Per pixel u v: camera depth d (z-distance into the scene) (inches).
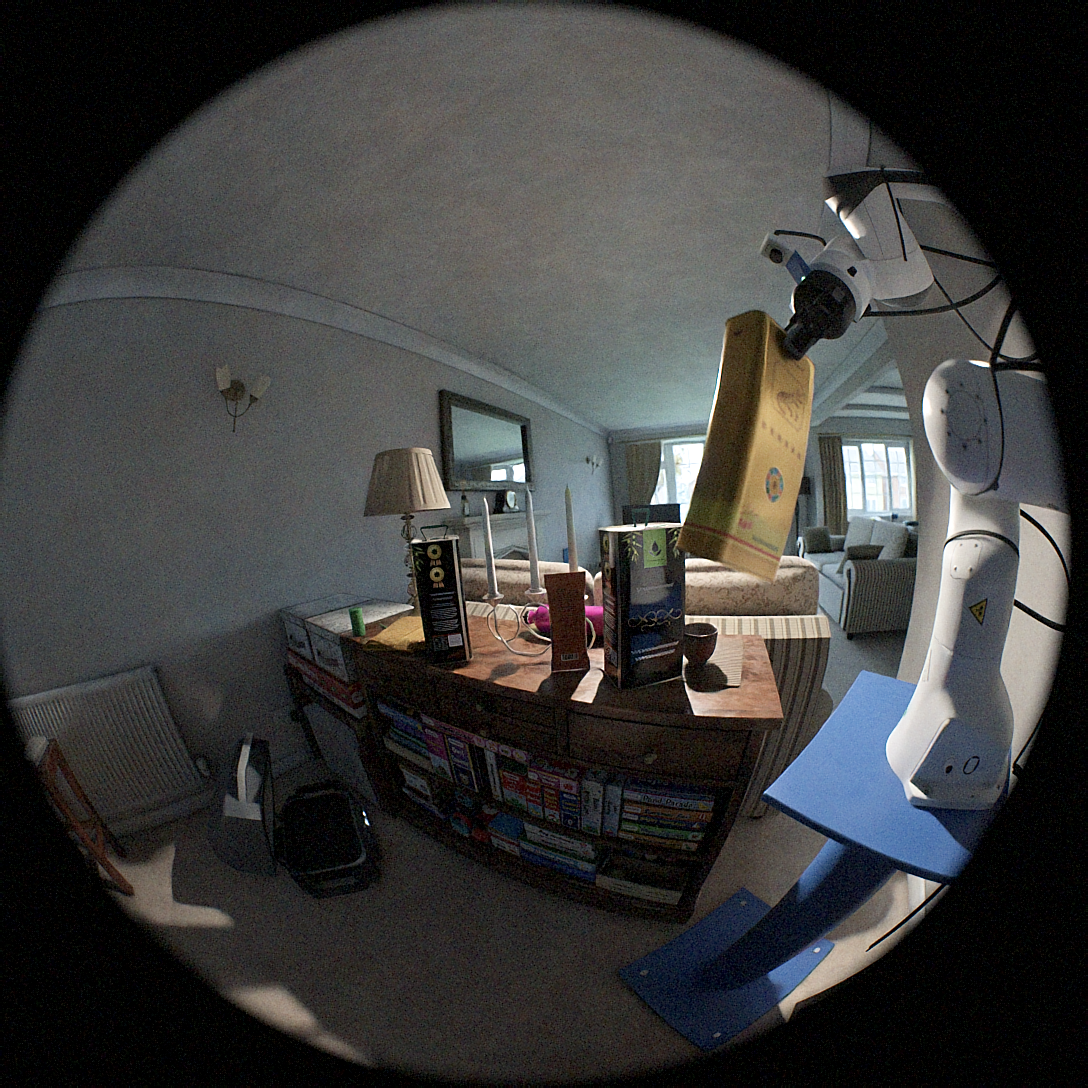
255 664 44.17
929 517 23.37
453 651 27.98
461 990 10.79
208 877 13.42
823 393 105.26
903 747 5.50
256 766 26.45
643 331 80.52
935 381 3.57
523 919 21.68
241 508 43.85
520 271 53.95
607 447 220.74
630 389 132.25
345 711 38.59
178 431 32.04
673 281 55.08
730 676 19.80
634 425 200.66
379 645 30.78
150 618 27.98
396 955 14.38
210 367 35.02
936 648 5.37
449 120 16.41
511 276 55.49
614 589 21.01
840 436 141.25
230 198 14.61
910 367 20.81
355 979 8.97
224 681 38.32
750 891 17.94
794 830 23.91
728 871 22.46
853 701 10.97
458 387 93.24
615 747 20.39
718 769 16.69
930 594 22.75
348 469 63.49
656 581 20.30
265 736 42.80
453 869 29.54
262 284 37.10
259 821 19.07
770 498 8.84
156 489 29.60
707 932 14.45
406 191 28.39
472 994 10.37
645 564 20.10
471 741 28.77
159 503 30.26
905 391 24.21
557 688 22.54
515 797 27.17
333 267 41.28
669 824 19.51
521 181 29.69
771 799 7.93
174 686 29.73
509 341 85.91
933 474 21.27
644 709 18.46
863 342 55.24
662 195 30.36
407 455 36.80
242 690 41.00
